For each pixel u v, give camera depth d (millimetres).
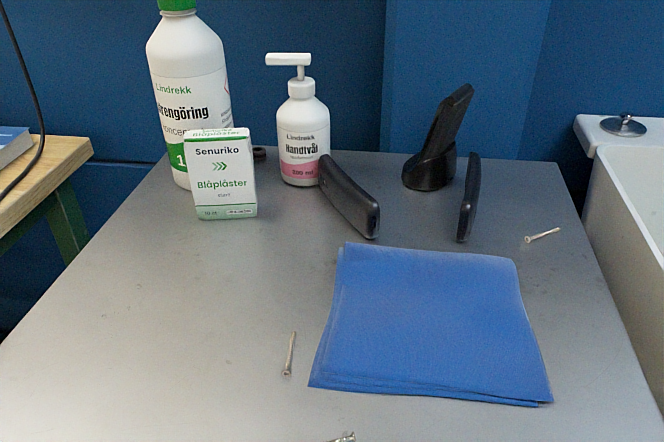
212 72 587
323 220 608
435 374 421
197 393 416
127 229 600
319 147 641
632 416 393
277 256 555
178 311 491
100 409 406
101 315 489
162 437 385
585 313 480
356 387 415
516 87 689
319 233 588
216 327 474
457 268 510
